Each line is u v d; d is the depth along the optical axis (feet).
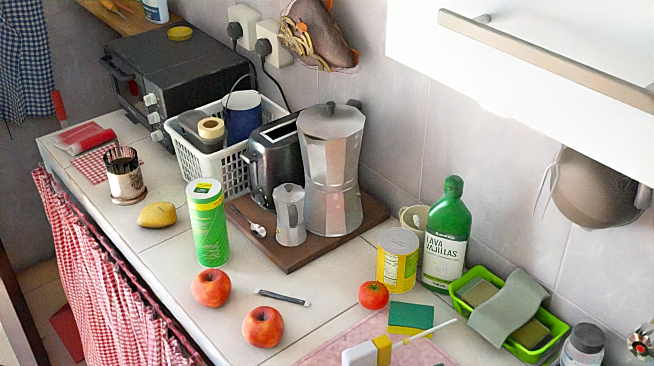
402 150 4.412
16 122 7.166
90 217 6.133
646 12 1.541
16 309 5.834
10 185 7.727
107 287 4.878
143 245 4.550
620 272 3.384
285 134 4.656
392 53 2.298
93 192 5.034
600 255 3.443
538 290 3.821
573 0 1.676
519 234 3.852
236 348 3.835
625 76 1.645
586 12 1.661
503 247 4.002
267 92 5.546
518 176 3.682
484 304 3.863
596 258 3.472
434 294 4.161
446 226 3.831
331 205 4.379
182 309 4.081
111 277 4.709
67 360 7.242
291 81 5.178
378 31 4.137
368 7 4.124
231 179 4.816
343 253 4.467
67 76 7.550
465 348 3.820
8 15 6.575
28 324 6.030
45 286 8.142
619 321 3.514
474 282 4.090
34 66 6.948
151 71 5.184
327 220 4.430
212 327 3.962
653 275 3.234
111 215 4.812
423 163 4.291
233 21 5.248
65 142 5.562
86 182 5.136
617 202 2.994
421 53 2.185
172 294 4.181
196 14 6.021
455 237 3.852
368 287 3.999
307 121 4.150
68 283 6.023
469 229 3.839
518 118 1.967
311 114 4.203
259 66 5.483
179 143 5.046
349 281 4.257
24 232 8.128
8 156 7.548
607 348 3.656
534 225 3.730
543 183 3.213
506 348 3.821
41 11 6.775
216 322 3.993
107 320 5.474
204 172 4.690
